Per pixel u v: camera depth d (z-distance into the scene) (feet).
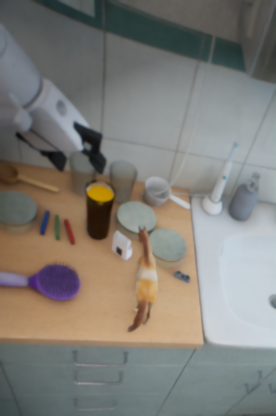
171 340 3.465
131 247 3.582
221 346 3.653
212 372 4.443
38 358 3.645
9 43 1.830
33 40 2.912
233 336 3.670
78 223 3.651
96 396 4.733
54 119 2.064
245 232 4.221
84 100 3.276
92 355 3.711
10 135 3.484
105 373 4.132
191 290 3.731
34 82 1.943
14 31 2.875
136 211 3.760
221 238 4.090
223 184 3.902
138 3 2.796
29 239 3.442
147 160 3.856
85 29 2.868
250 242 4.324
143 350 3.732
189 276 3.721
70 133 2.158
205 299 3.739
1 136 3.486
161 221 3.944
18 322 3.134
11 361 3.640
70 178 3.821
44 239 3.484
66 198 3.718
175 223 3.986
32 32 2.877
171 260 3.666
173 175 4.048
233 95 3.372
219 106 3.445
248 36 2.656
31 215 3.412
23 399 4.555
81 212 3.707
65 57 3.000
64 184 3.773
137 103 3.344
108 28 2.867
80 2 2.184
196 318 3.628
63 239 3.540
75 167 3.838
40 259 3.399
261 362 4.330
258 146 3.850
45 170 3.771
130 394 4.803
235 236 4.172
